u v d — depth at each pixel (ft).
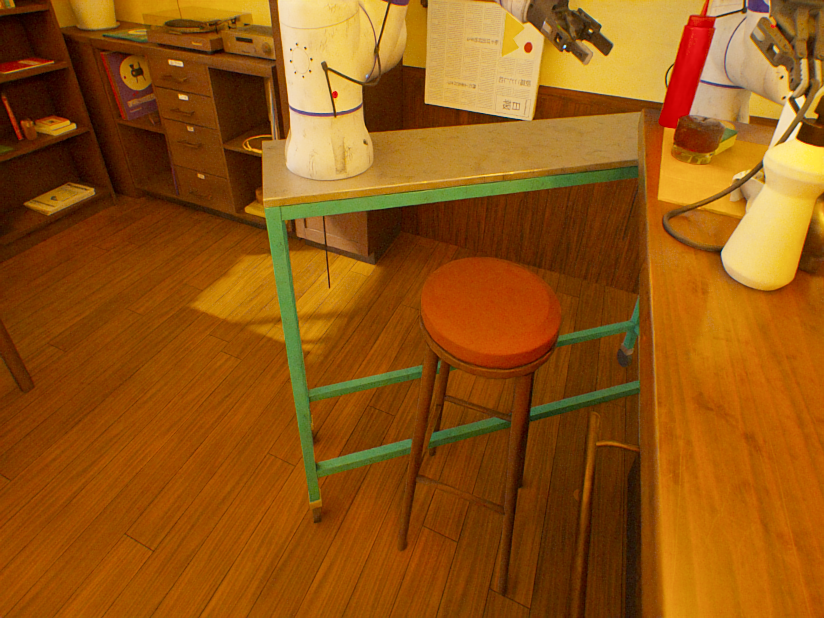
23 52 8.194
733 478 1.094
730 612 0.876
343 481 4.975
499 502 4.846
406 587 4.197
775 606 0.886
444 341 3.083
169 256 8.157
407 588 4.191
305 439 4.016
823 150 1.462
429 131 3.907
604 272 7.773
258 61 7.114
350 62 2.885
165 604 4.035
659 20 5.923
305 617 3.992
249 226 9.038
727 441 1.174
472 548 4.478
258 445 5.283
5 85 8.046
